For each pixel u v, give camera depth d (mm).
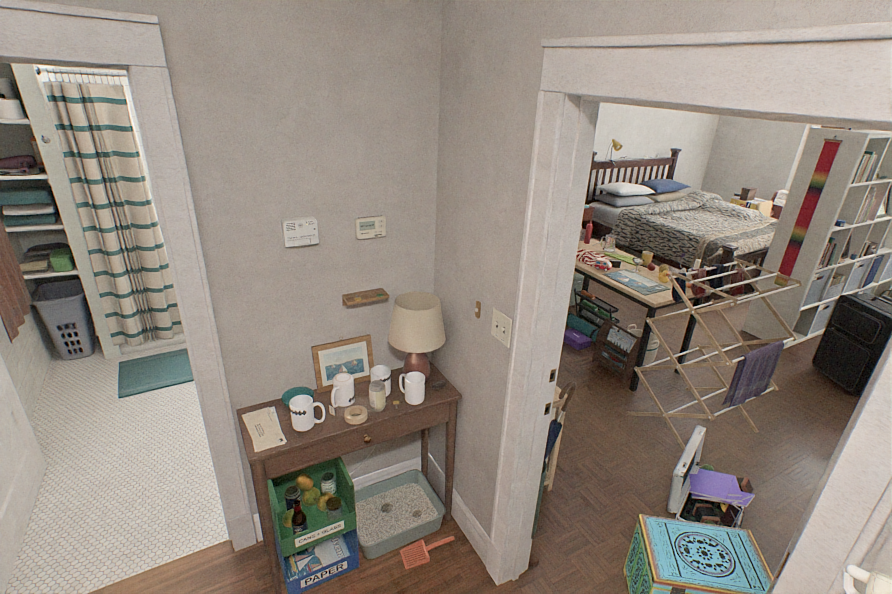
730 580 1855
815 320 4431
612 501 2635
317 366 2066
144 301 3524
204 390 1878
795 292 4106
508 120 1558
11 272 2832
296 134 1702
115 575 2119
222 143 1598
